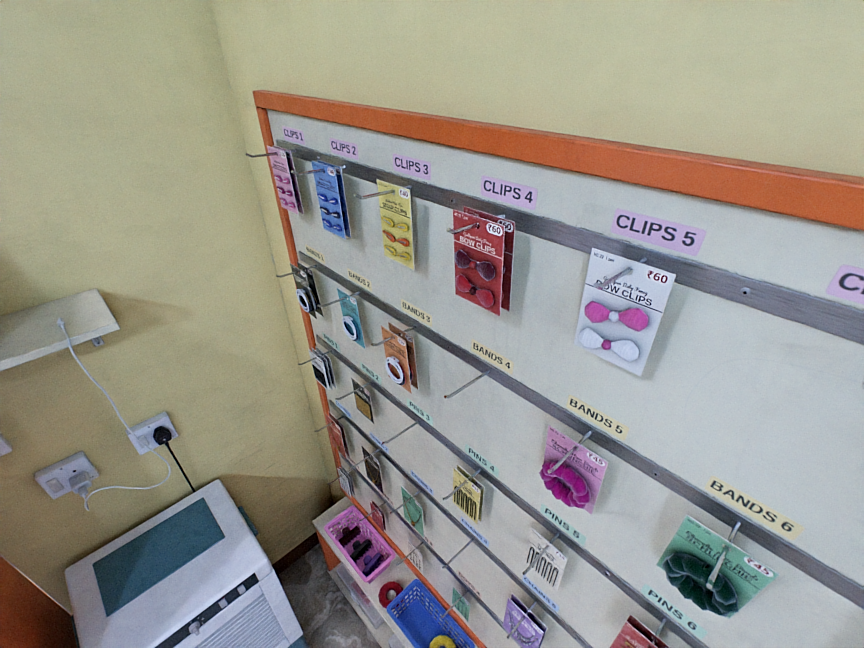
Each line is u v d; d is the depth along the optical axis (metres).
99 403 1.069
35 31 0.740
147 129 0.904
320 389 1.325
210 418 1.310
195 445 1.314
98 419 1.083
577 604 0.761
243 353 1.295
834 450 0.365
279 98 0.791
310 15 0.666
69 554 1.181
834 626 0.428
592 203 0.435
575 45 0.400
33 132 0.789
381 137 0.637
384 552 1.465
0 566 1.029
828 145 0.303
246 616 1.219
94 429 1.087
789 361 0.363
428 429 0.907
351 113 0.651
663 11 0.341
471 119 0.521
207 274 1.120
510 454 0.725
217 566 1.150
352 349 1.039
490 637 1.142
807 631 0.452
